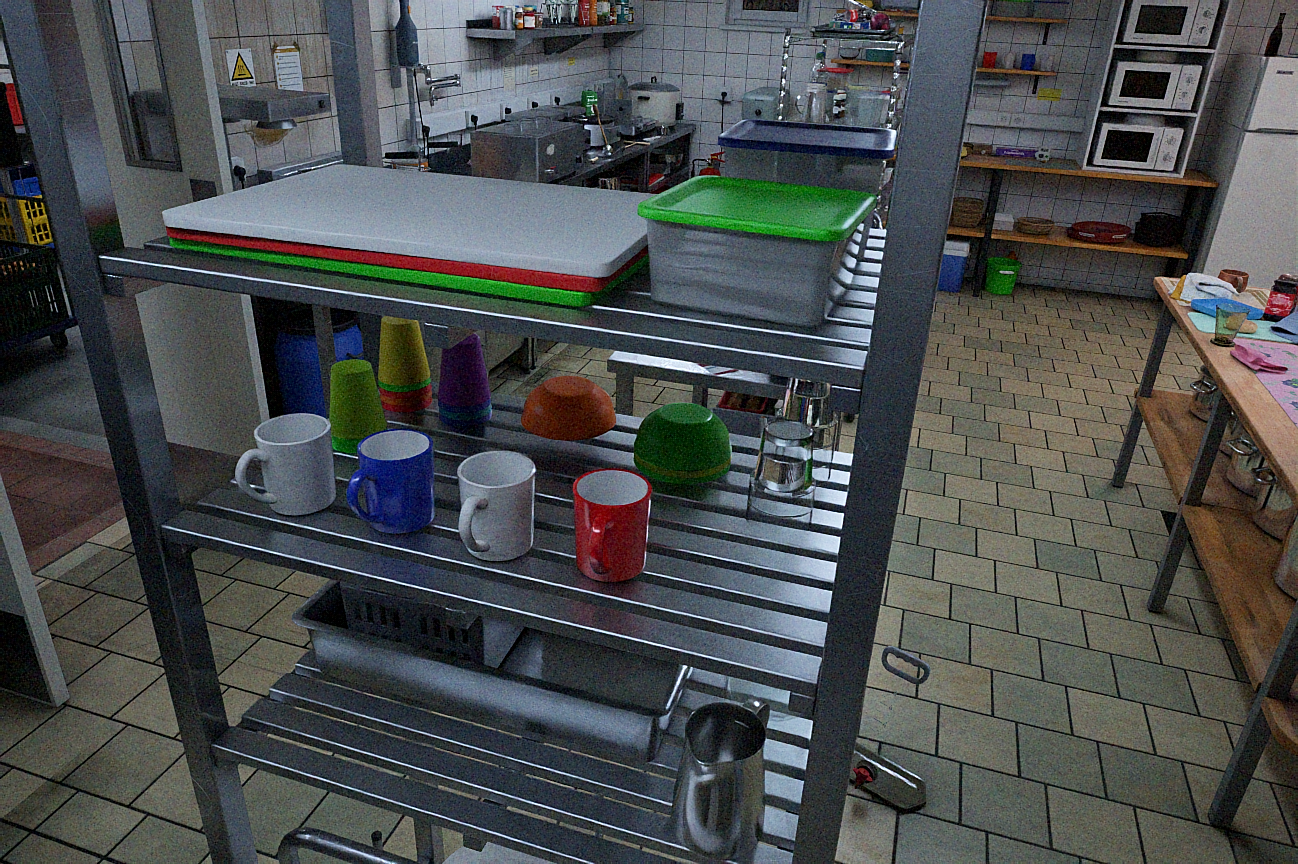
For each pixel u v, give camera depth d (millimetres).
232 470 3082
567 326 731
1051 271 6315
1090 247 5724
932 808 2196
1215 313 2966
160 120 2869
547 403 1150
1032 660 2709
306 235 818
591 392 1166
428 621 1190
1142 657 2741
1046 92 5887
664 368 2417
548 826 1032
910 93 580
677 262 908
